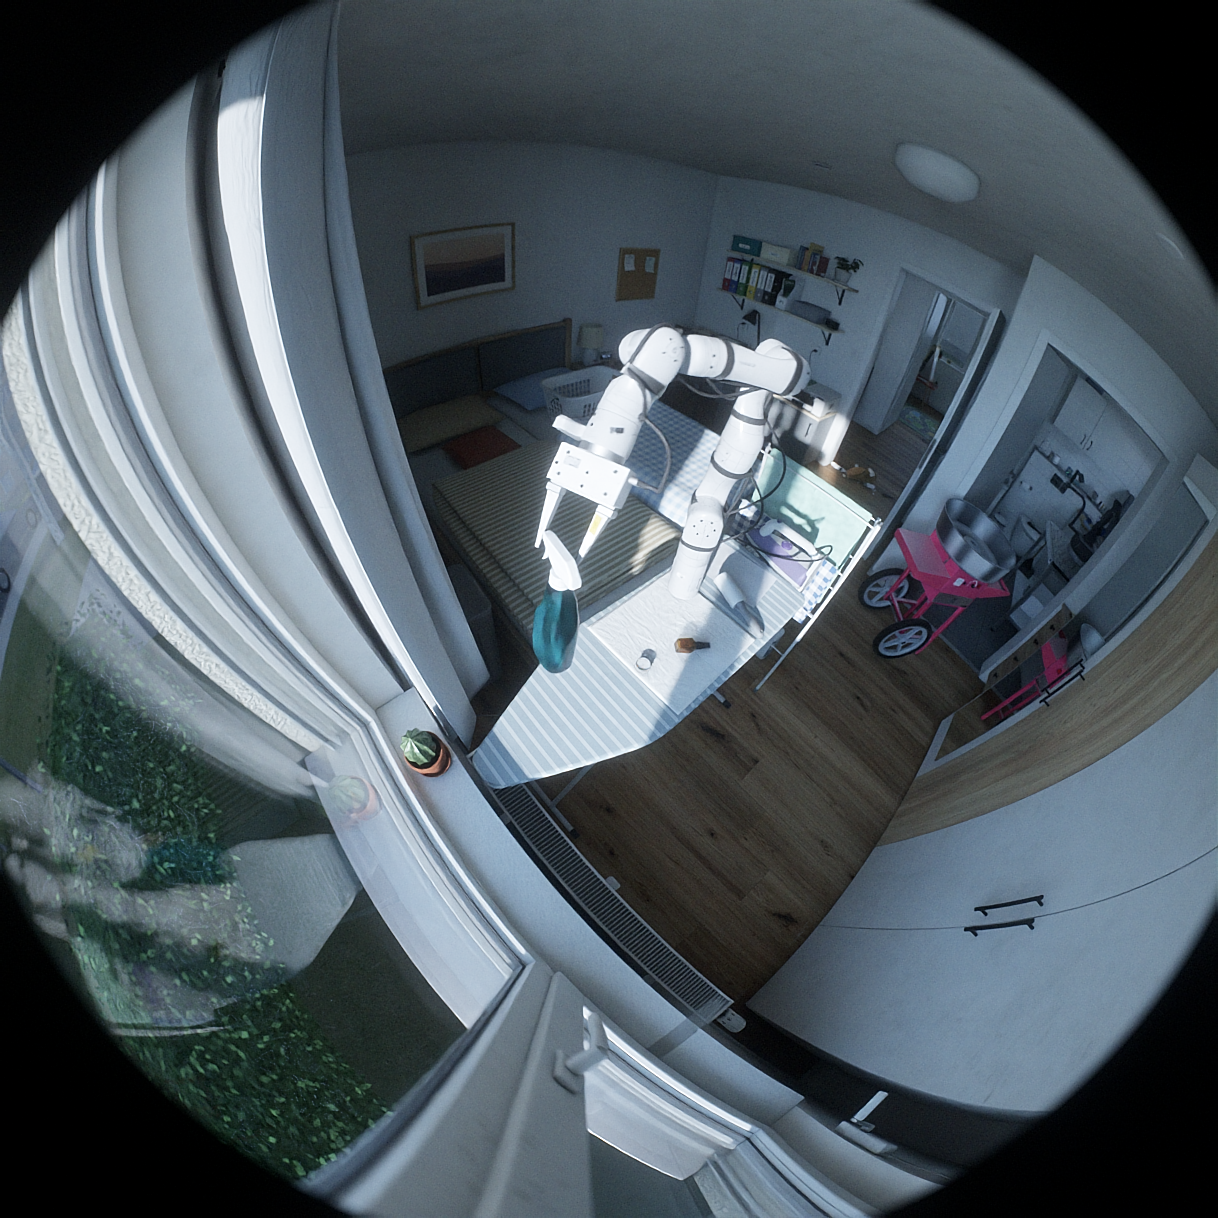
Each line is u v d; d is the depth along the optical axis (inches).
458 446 83.15
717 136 45.19
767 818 63.65
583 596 62.55
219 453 13.18
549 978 20.40
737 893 55.32
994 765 41.29
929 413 208.16
